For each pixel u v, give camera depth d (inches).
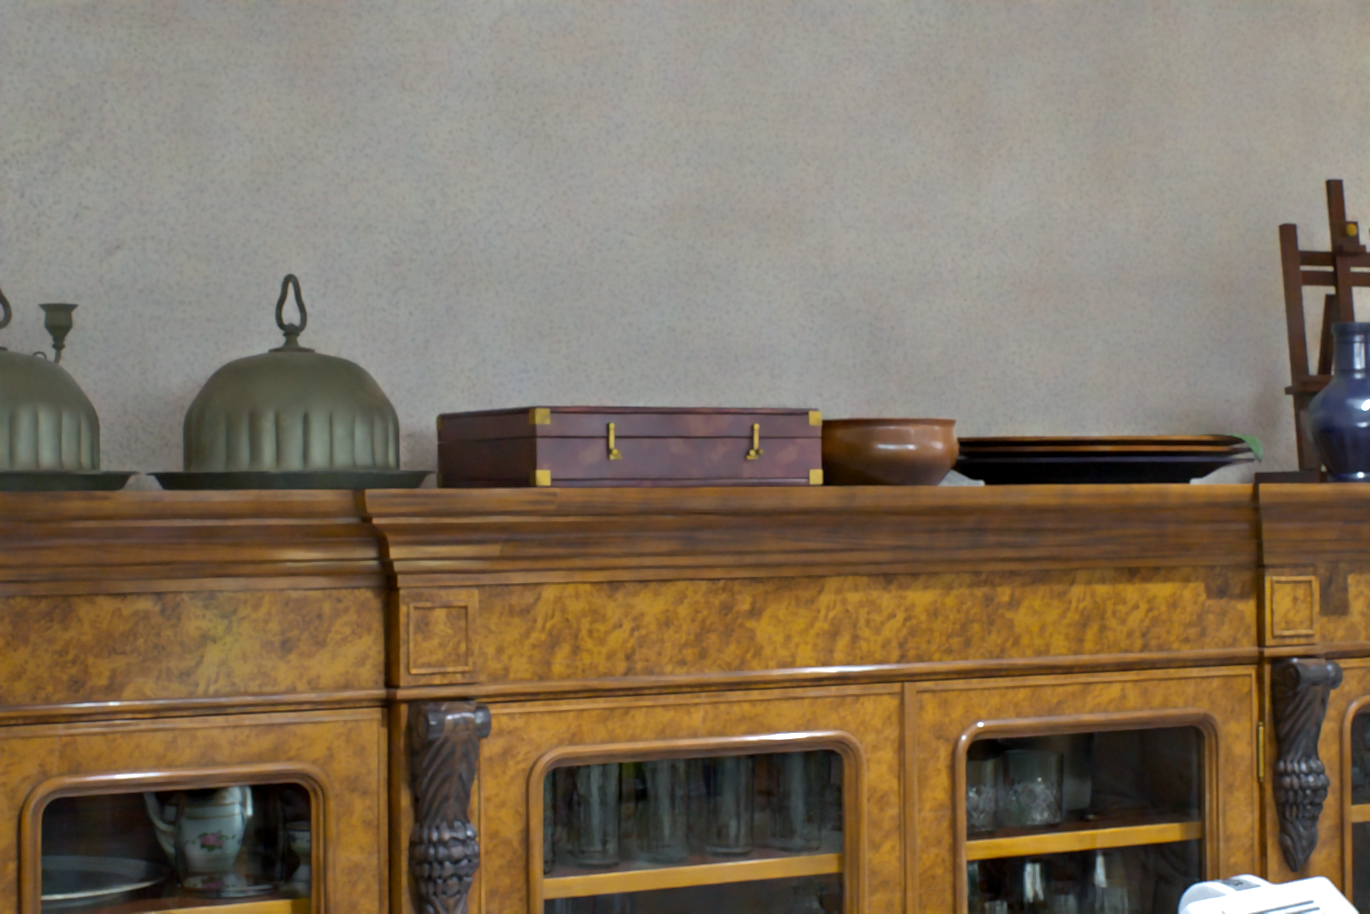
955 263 145.09
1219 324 154.42
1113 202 150.68
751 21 138.87
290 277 112.77
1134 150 151.53
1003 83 146.98
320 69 126.72
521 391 131.70
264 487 107.58
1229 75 155.21
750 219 138.58
